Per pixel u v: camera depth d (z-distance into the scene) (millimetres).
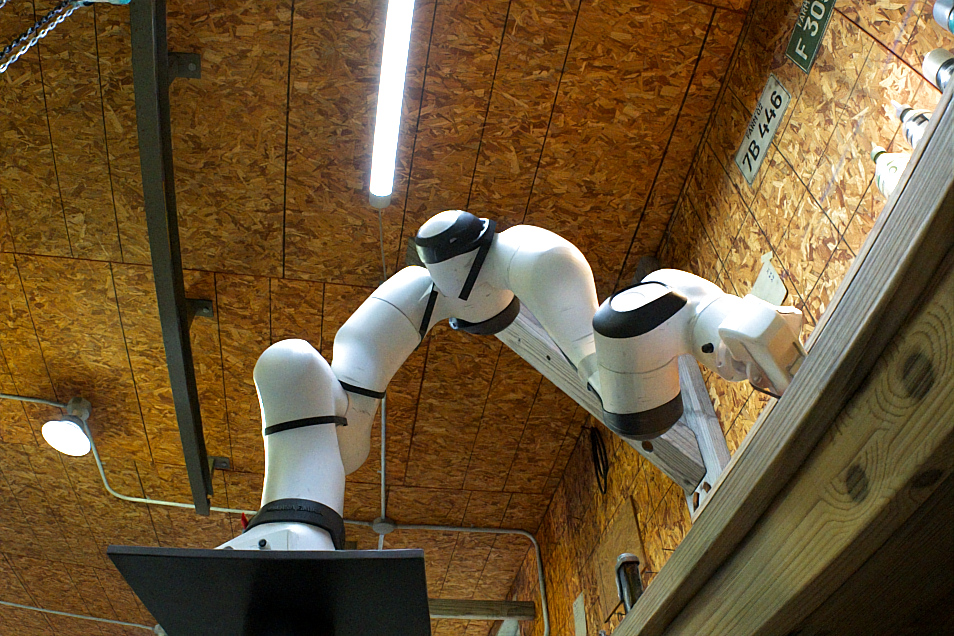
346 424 1025
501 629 4379
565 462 3391
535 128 2220
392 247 2496
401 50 1826
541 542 3693
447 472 3387
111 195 2263
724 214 2082
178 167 2219
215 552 688
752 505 592
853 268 1112
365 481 3402
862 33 1435
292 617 756
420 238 1096
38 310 2573
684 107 2190
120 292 2545
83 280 2494
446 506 3581
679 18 1989
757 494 581
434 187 2344
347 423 1031
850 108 1484
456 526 3707
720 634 636
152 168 1961
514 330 2258
